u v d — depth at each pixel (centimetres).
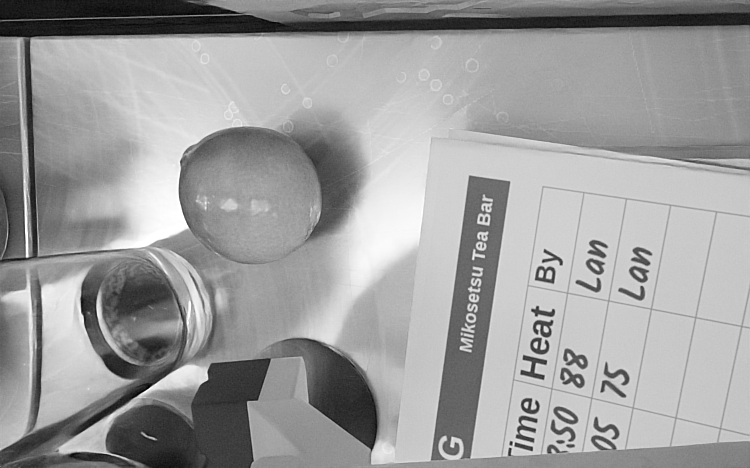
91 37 35.5
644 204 25.1
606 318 26.0
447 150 27.3
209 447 10.5
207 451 10.5
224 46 32.9
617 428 26.4
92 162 36.4
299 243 29.6
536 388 27.3
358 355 32.5
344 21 34.0
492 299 27.4
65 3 115.4
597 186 25.6
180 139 34.4
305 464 8.4
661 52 26.6
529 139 28.6
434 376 28.7
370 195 31.3
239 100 33.0
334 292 32.5
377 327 32.0
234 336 34.7
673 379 25.5
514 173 26.5
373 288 31.8
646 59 26.8
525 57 28.3
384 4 29.8
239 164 27.6
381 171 31.0
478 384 28.1
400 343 31.7
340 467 7.1
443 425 28.8
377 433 32.7
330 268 32.4
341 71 31.1
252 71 32.6
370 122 30.9
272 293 33.7
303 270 32.9
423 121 30.1
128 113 35.2
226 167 27.7
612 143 27.6
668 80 26.6
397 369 31.9
